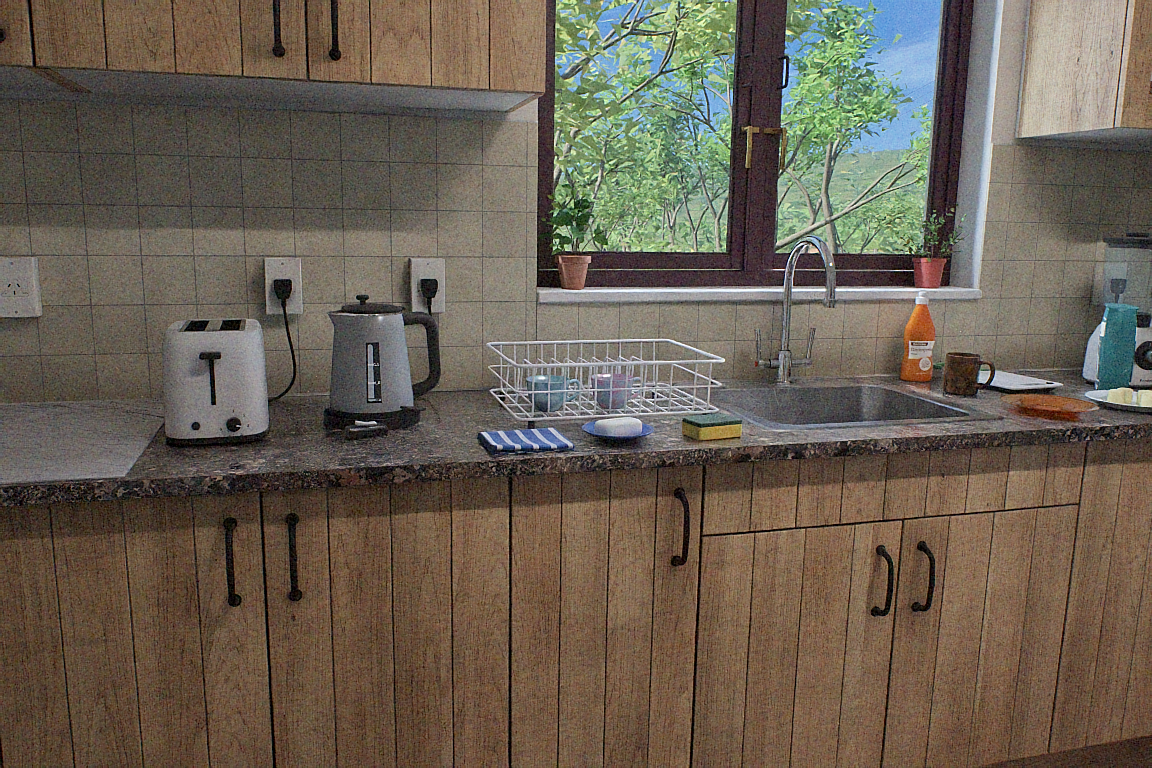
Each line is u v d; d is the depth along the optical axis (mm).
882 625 1789
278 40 1501
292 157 1875
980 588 1840
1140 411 1938
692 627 1673
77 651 1386
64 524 1348
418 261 1945
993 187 2344
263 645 1462
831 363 2307
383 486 1469
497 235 2019
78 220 1789
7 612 1348
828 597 1742
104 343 1842
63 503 1342
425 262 1949
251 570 1435
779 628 1725
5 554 1333
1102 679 1979
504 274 2039
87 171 1778
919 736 1867
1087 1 2101
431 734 1570
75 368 1836
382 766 1556
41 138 1746
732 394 2120
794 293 2225
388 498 1475
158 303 1856
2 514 1323
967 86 2402
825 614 1748
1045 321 2465
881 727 1835
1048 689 1941
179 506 1388
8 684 1367
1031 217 2392
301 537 1448
